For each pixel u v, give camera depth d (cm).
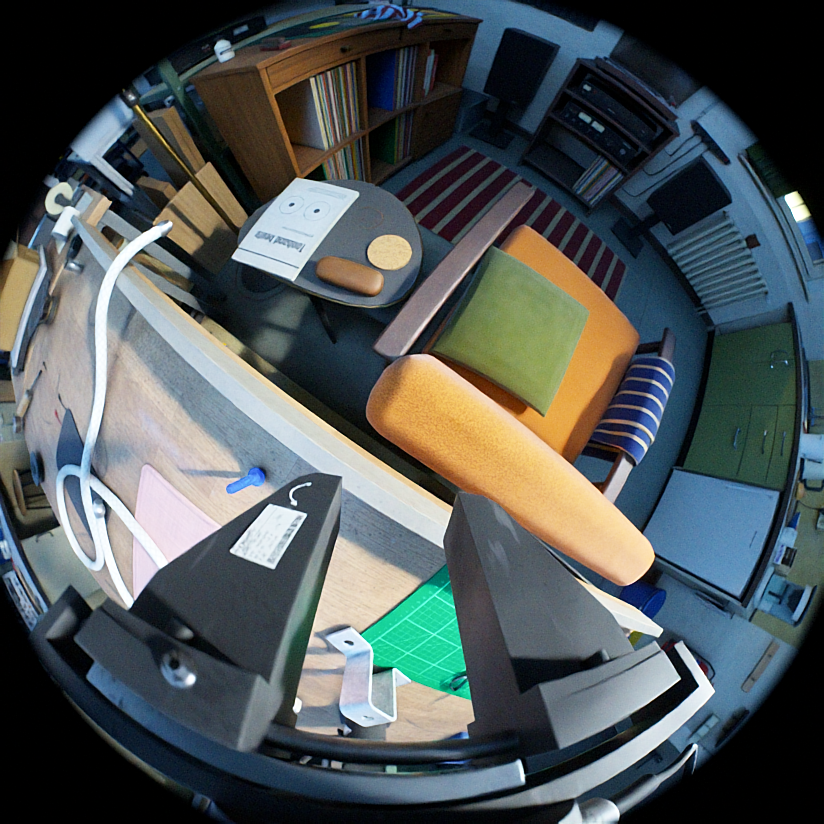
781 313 48.9
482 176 103.4
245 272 94.6
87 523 20.6
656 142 42.4
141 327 21.8
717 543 66.1
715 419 98.3
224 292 95.4
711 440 96.8
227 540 5.0
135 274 20.1
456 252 49.7
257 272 94.5
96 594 49.7
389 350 49.4
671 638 79.3
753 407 70.2
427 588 26.3
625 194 98.3
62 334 18.4
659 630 25.4
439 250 104.0
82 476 17.8
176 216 51.8
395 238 51.2
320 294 51.0
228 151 47.6
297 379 101.0
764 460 55.1
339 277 47.7
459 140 101.5
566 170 99.3
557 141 93.6
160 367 22.6
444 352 58.3
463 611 6.4
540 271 61.7
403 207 51.5
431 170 100.4
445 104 65.4
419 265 52.6
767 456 53.7
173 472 23.3
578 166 102.5
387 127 69.2
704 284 95.1
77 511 20.2
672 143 40.7
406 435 26.7
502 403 66.1
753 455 63.4
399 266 51.6
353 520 25.6
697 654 51.8
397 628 26.3
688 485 101.7
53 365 18.3
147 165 74.1
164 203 49.7
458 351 57.1
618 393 65.4
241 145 43.4
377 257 51.1
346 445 25.3
